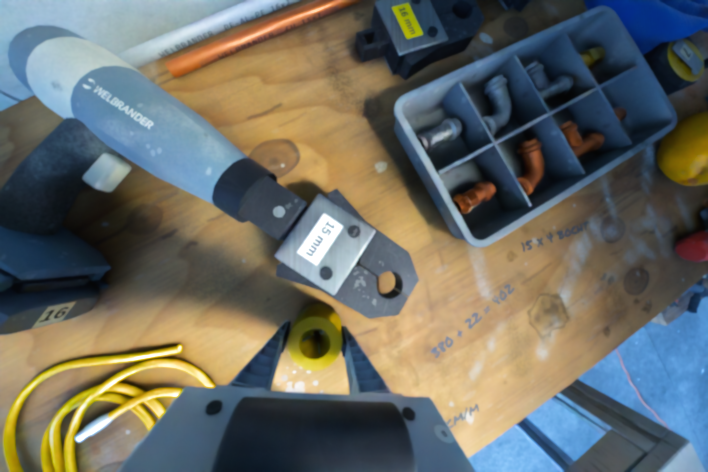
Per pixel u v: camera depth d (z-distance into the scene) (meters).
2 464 0.189
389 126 0.245
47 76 0.154
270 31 0.232
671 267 0.259
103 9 0.194
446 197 0.201
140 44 0.216
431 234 0.239
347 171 0.237
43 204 0.167
